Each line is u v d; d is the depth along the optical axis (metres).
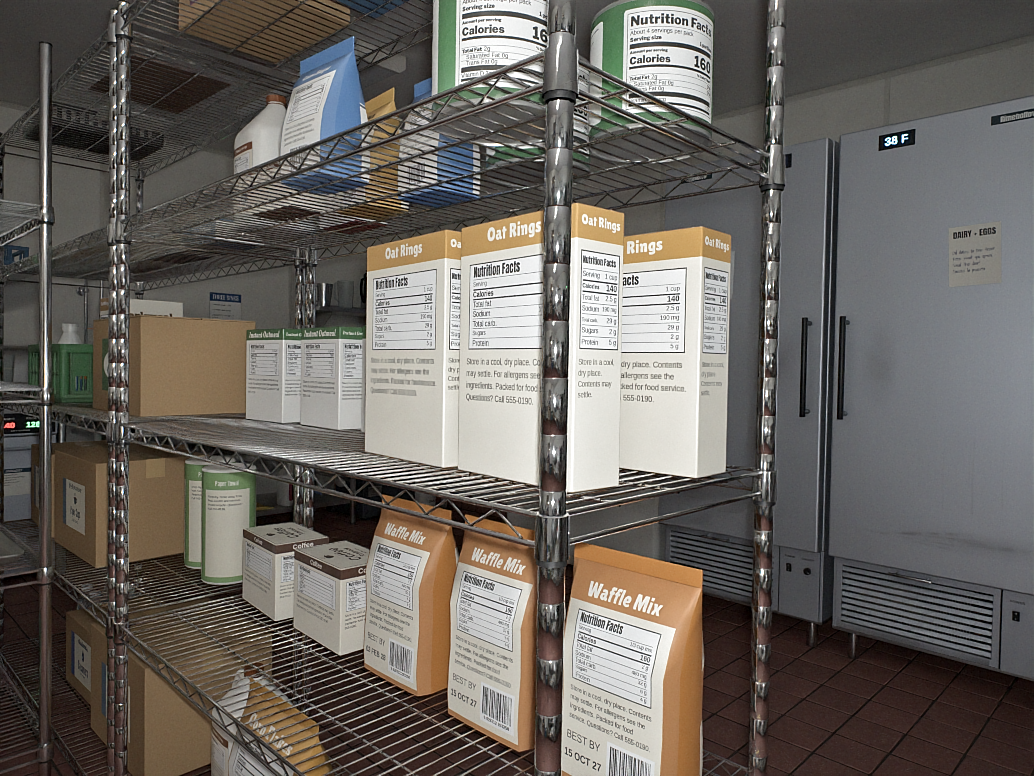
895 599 2.602
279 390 1.509
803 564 2.836
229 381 1.758
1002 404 2.322
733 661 2.714
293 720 1.280
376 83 3.581
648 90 0.825
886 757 2.059
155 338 1.633
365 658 1.263
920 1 2.698
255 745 1.308
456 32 0.770
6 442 3.446
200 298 4.706
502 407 0.822
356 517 5.110
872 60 3.219
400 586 1.189
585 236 0.740
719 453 0.889
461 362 0.881
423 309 0.931
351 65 1.072
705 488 3.077
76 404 1.995
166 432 1.284
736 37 3.017
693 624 0.855
